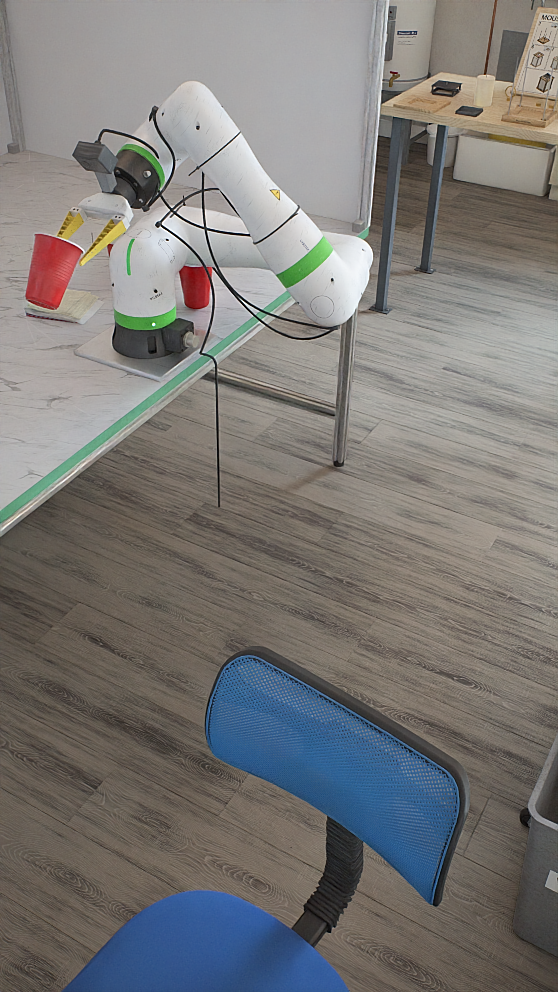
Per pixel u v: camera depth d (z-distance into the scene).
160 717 2.340
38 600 2.661
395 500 3.069
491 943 1.908
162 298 2.003
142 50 2.786
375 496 3.084
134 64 2.824
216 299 2.328
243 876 2.009
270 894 1.978
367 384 3.657
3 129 3.120
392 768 1.240
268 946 1.307
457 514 3.018
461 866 2.040
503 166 5.372
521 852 2.070
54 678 2.433
